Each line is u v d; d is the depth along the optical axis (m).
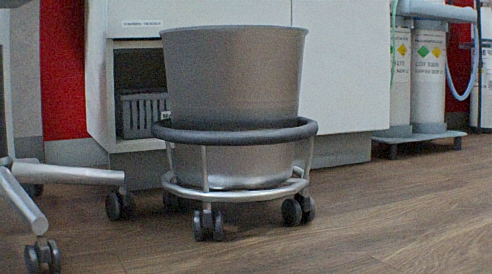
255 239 0.781
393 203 0.964
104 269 0.652
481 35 1.761
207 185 0.742
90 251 0.716
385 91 1.278
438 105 1.522
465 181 1.124
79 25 1.286
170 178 0.871
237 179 0.765
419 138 1.438
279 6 1.098
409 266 0.652
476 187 1.063
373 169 1.282
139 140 1.048
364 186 1.106
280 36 0.733
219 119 0.742
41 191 1.007
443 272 0.622
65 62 1.285
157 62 1.393
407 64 1.435
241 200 0.739
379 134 1.460
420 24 1.478
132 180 1.073
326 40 1.169
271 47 0.728
